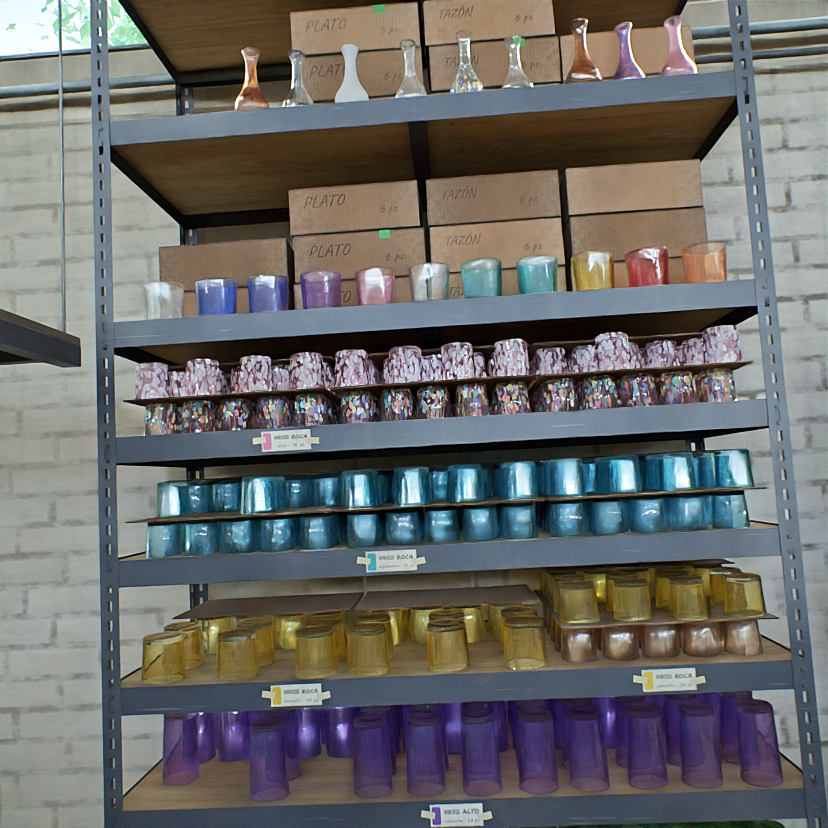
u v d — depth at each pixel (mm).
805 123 2099
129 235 2178
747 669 1417
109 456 1520
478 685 1442
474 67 1742
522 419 1481
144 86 2134
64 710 2076
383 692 1451
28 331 1333
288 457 2035
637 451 2044
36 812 2052
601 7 1929
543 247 1697
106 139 1579
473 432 1485
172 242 2169
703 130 1742
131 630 2079
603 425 1471
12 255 2199
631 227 1690
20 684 2086
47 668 2083
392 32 1759
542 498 1597
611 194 1694
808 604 1984
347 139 1688
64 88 2134
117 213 2186
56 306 2172
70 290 2179
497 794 1450
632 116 1654
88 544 2107
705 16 2133
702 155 1822
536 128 1686
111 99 2213
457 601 1734
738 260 2073
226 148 1700
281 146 1705
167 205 1982
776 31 2040
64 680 2082
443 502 1614
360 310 1519
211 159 1752
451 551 1467
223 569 1489
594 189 1697
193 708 1469
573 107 1530
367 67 1758
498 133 1700
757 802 1396
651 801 1406
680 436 1981
